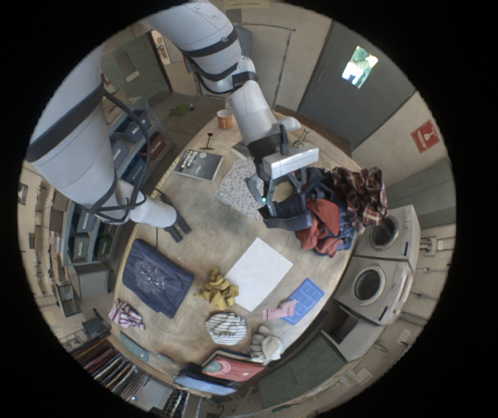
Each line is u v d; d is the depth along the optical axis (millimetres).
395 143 572
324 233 377
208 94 1703
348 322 1015
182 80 2103
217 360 317
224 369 299
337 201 358
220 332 401
